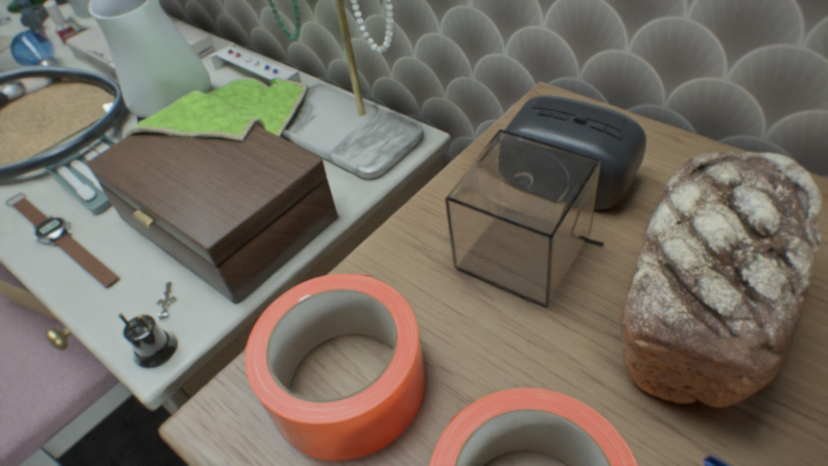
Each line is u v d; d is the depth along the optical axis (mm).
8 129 859
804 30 451
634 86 573
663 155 526
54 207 741
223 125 661
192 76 831
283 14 870
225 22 990
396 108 836
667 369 337
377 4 731
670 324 314
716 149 524
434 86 757
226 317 602
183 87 825
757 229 330
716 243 325
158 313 614
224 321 599
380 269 468
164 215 583
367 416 338
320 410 337
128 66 783
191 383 613
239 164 626
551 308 429
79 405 929
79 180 769
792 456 345
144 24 742
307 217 638
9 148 827
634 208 487
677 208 361
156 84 800
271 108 805
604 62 578
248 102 832
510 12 612
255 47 978
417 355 361
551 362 400
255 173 613
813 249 334
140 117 857
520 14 606
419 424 380
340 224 675
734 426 360
